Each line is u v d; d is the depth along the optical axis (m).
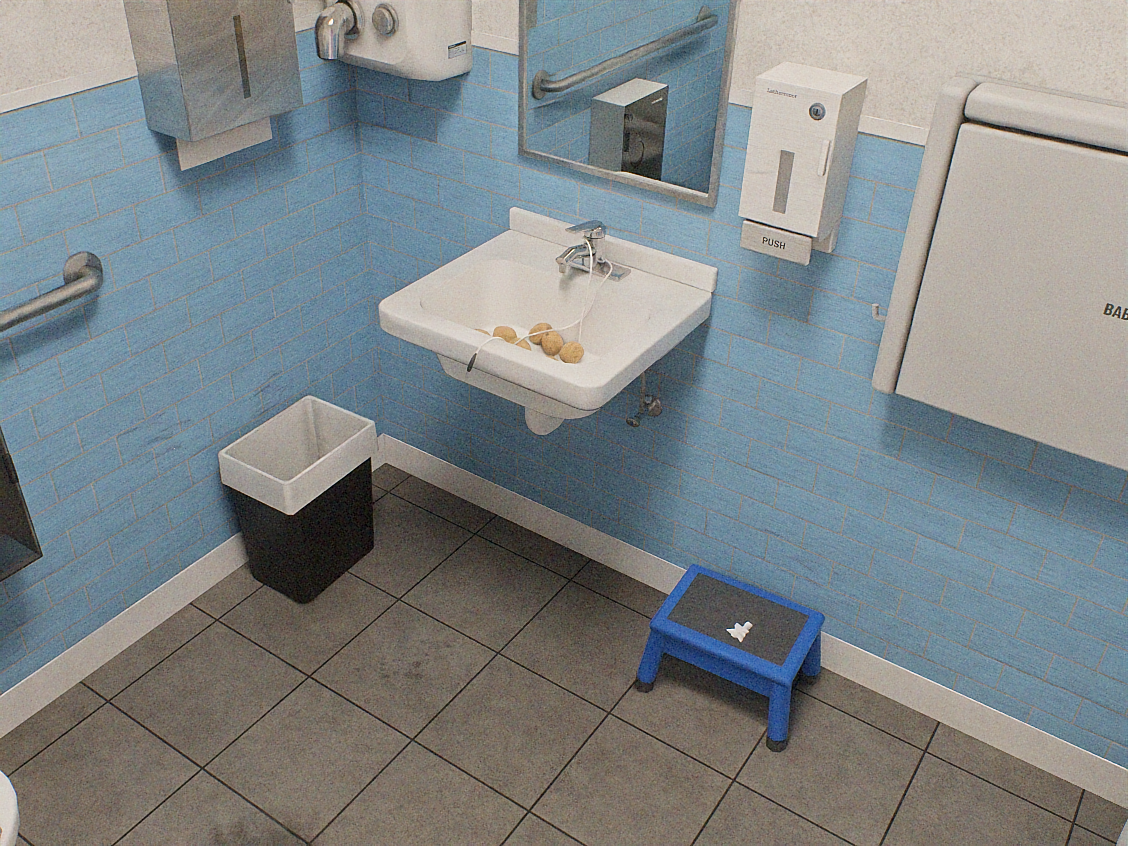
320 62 2.312
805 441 2.172
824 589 2.325
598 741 2.240
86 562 2.238
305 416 2.606
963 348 1.768
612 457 2.507
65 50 1.820
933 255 1.723
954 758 2.230
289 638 2.456
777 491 2.274
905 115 1.757
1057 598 2.011
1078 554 1.945
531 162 2.240
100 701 2.289
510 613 2.544
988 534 2.031
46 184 1.874
